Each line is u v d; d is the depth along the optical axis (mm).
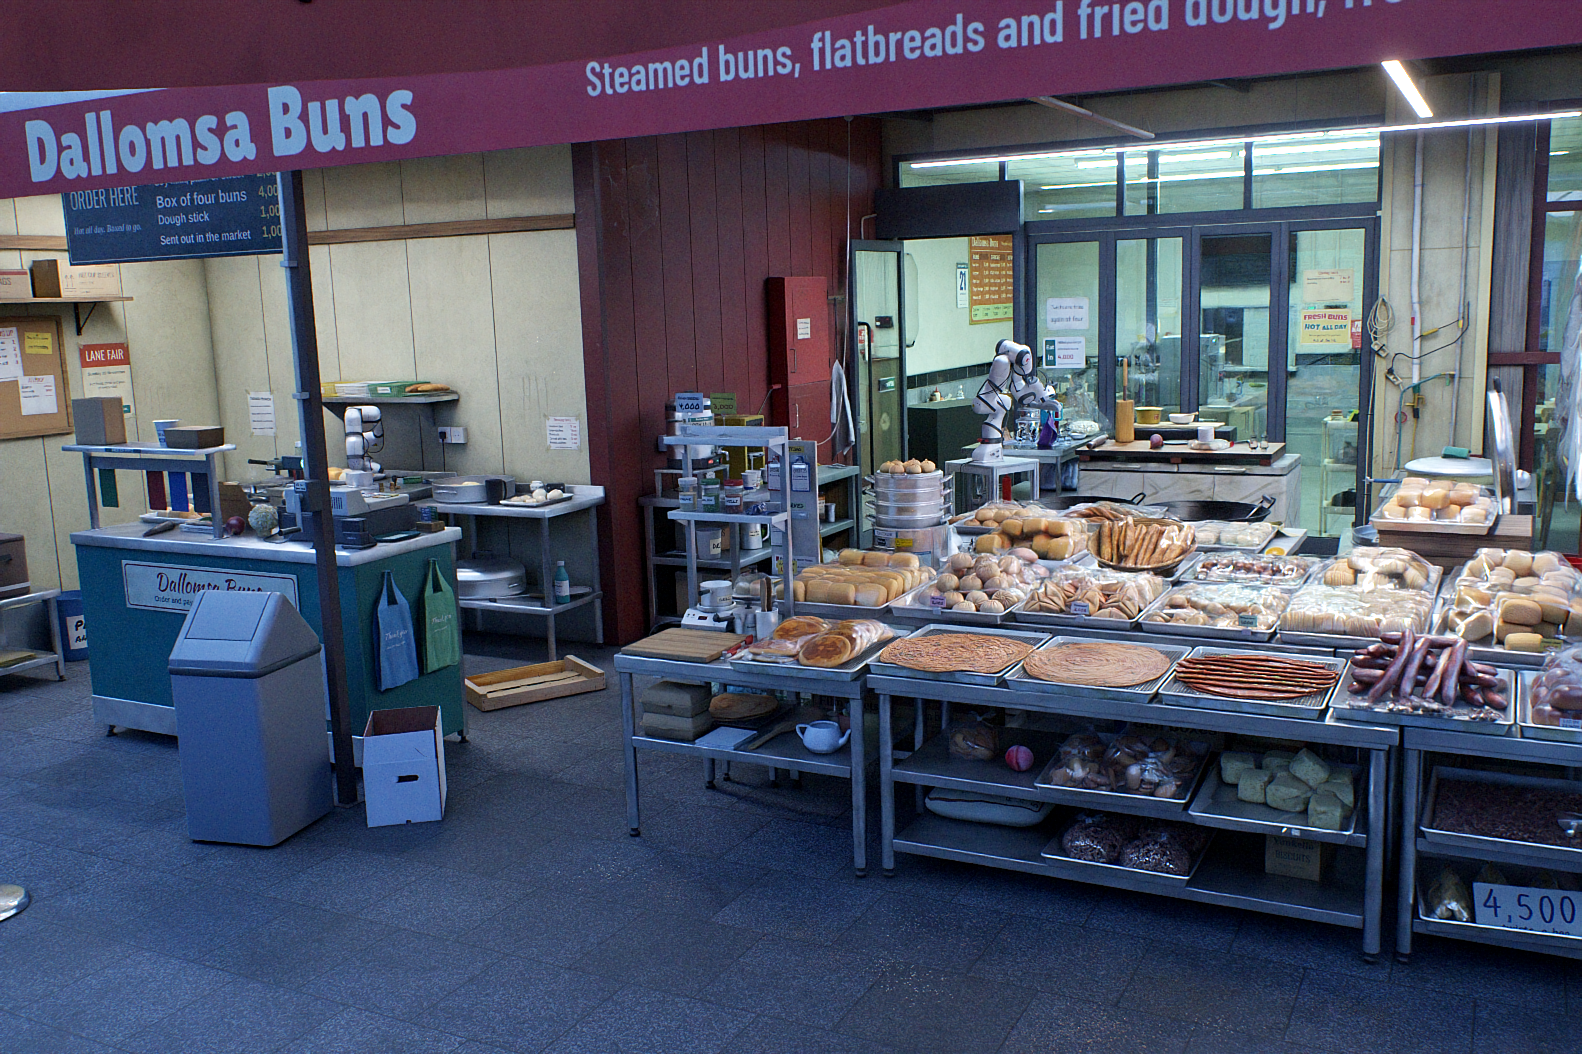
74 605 7321
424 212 7437
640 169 7269
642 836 4705
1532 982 3542
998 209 9452
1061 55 2154
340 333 7858
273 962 3883
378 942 3983
